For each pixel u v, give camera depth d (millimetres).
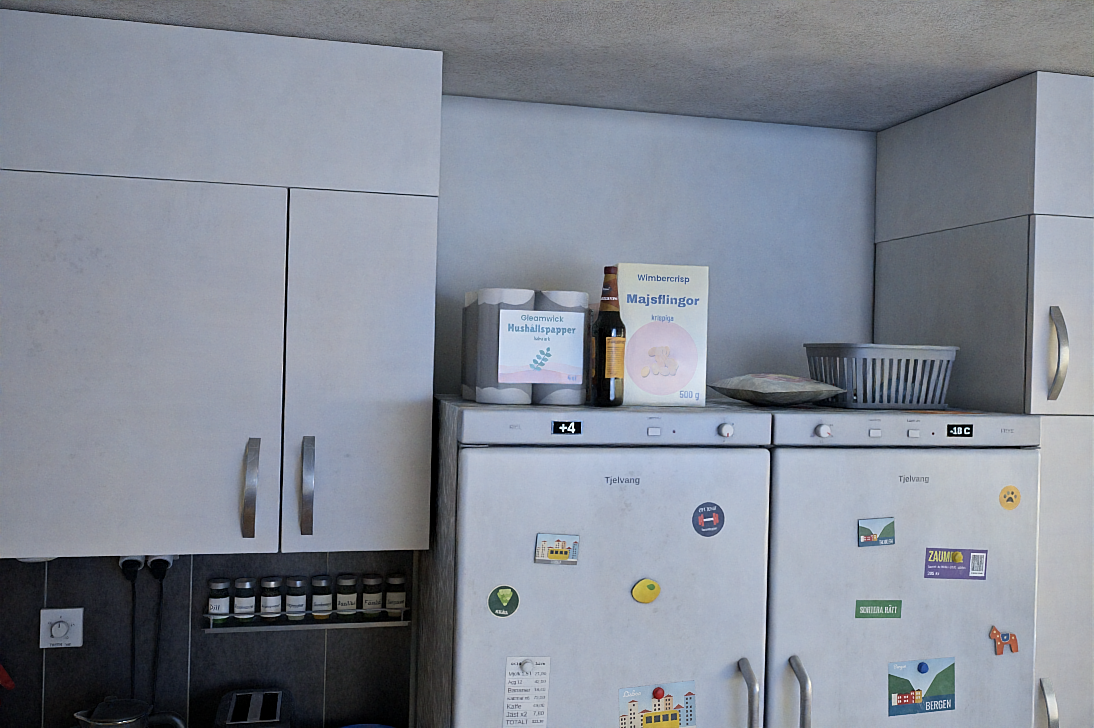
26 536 1836
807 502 1867
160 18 1856
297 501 1949
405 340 1996
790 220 2568
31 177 1834
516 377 1899
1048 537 2048
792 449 1866
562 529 1756
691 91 2270
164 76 1888
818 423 1878
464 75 2187
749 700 1786
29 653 2145
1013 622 1974
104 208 1863
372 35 1924
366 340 1978
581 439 1769
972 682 1953
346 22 1852
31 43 1834
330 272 1961
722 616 1829
